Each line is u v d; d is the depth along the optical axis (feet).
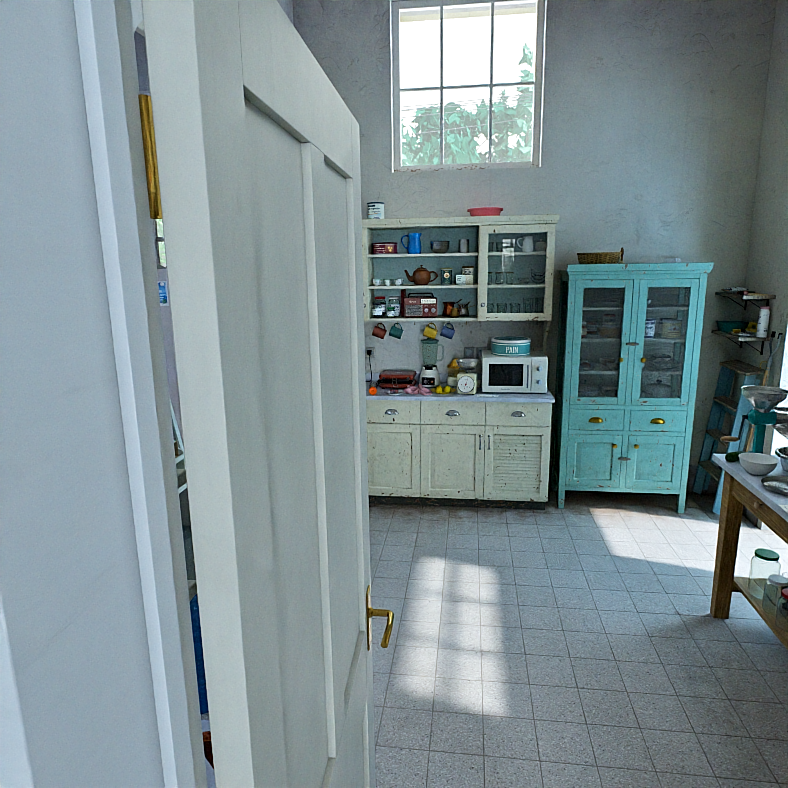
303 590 2.748
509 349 14.043
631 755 7.332
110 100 1.286
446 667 8.973
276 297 2.291
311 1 14.176
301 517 2.702
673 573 11.539
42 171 1.140
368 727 4.711
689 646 9.368
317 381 2.885
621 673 8.784
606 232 14.417
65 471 1.216
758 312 13.579
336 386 3.528
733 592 10.853
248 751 1.886
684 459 13.948
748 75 13.320
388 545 12.862
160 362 1.585
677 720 7.875
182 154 1.507
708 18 13.186
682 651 9.251
